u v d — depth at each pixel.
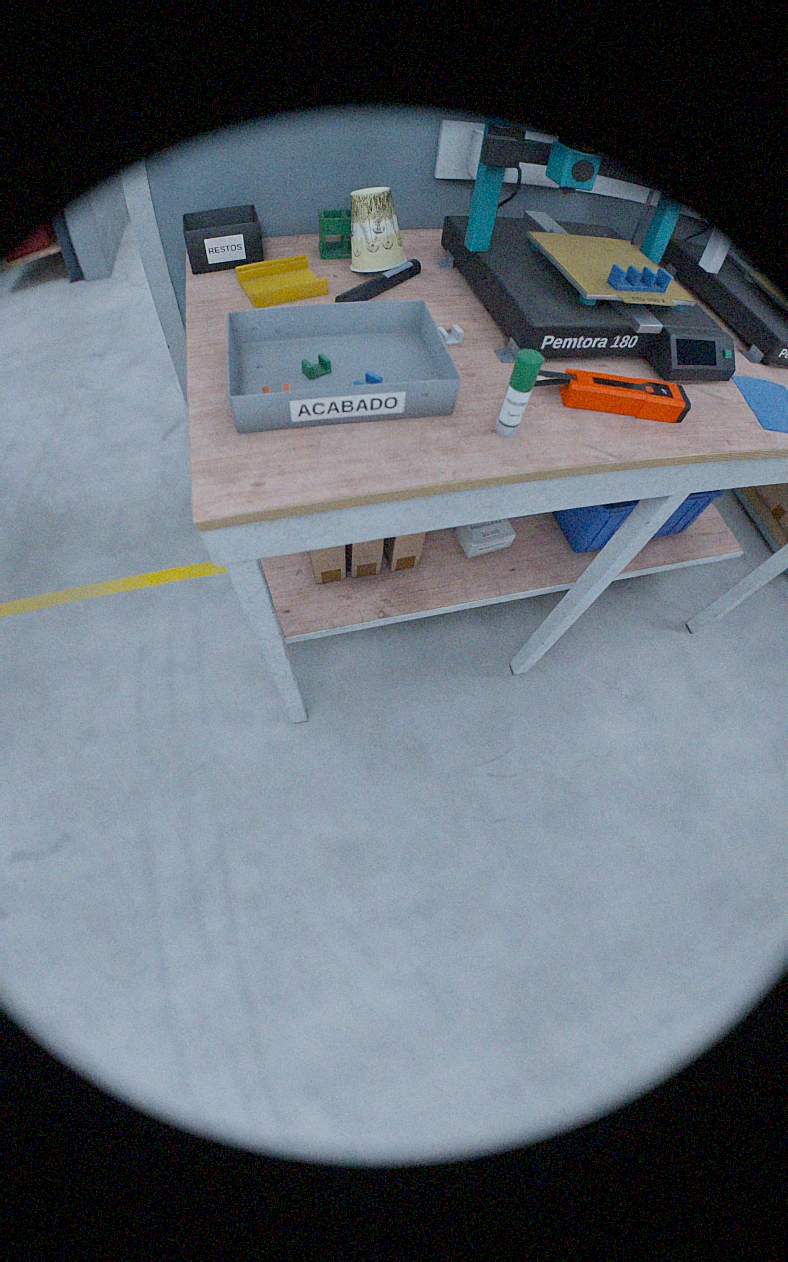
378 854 1.102
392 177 0.695
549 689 1.312
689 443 0.557
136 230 0.668
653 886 1.090
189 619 1.347
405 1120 0.849
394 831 1.127
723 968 0.999
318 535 0.532
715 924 1.049
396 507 0.521
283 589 1.062
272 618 0.691
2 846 1.043
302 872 1.075
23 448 1.626
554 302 0.575
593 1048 0.924
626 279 0.547
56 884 1.019
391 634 1.361
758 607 1.483
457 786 1.182
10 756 1.142
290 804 1.141
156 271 0.742
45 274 2.271
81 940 0.971
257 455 0.501
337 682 1.287
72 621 1.324
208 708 1.236
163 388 1.793
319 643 1.336
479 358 0.602
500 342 0.623
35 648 1.280
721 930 1.042
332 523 0.519
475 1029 0.943
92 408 1.730
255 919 1.024
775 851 1.131
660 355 0.595
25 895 1.000
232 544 0.510
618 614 1.434
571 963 1.010
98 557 1.425
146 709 1.224
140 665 1.277
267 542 0.521
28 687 1.228
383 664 1.318
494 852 1.116
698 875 1.103
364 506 0.506
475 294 0.681
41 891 1.008
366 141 0.629
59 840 1.064
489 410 0.554
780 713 1.314
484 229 0.598
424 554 1.126
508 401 0.496
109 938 0.979
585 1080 0.889
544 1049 0.925
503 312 0.602
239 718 1.228
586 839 1.138
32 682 1.235
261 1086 0.868
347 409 0.511
